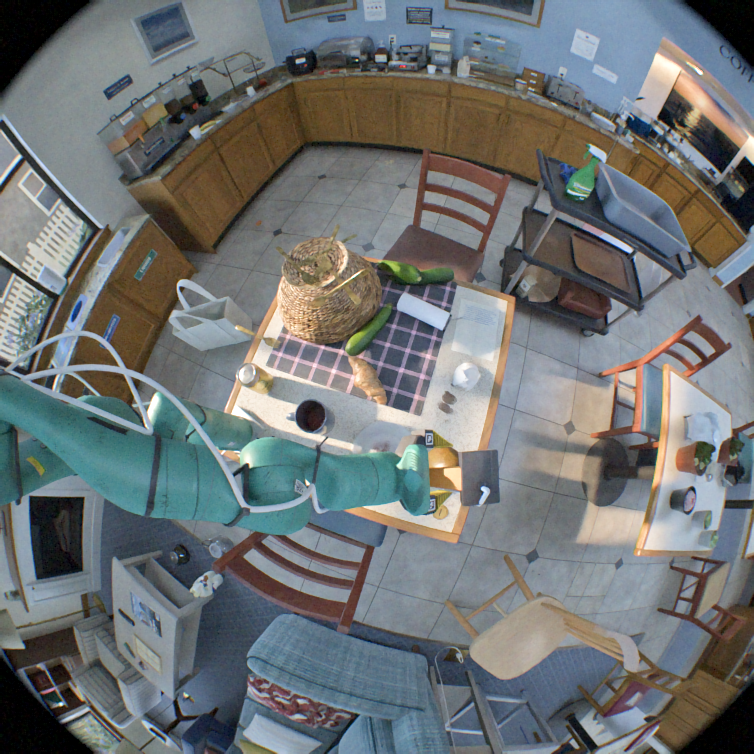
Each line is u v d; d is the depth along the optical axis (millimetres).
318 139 2128
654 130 1033
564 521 1227
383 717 488
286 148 1962
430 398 717
